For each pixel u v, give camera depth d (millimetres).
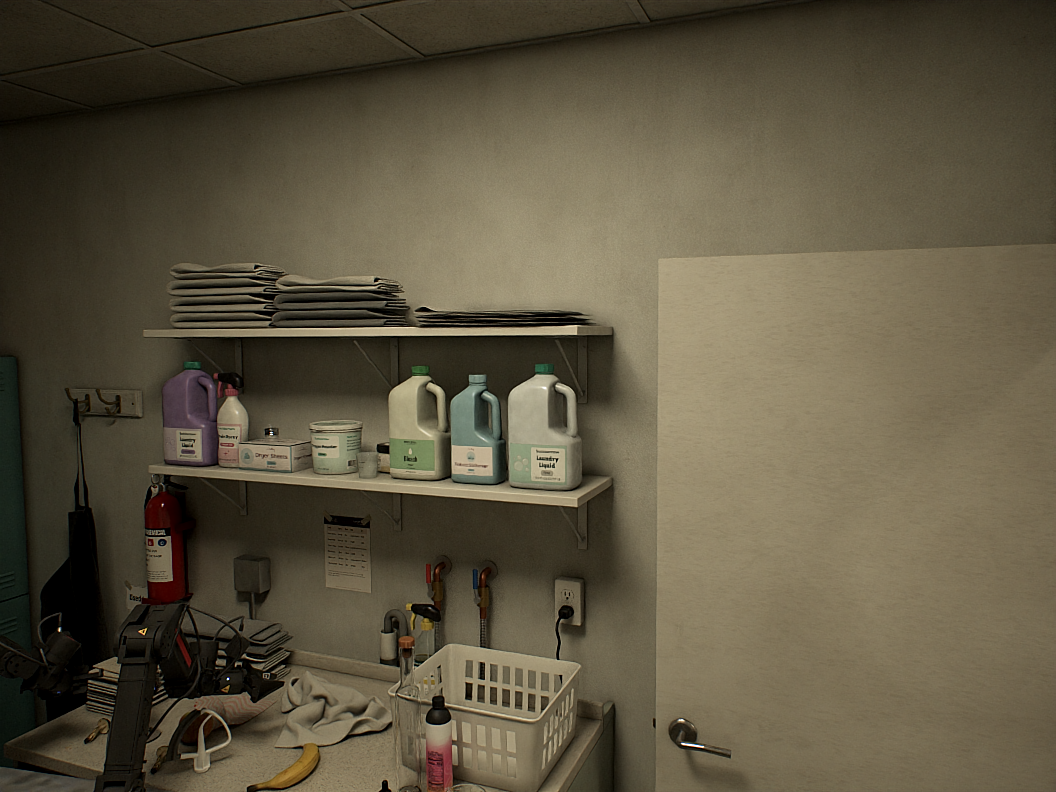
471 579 2150
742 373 1664
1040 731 1522
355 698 1931
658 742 1783
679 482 1726
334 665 2205
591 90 1932
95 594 2578
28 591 2807
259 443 2086
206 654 1728
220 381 2149
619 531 1983
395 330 1861
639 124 1894
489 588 2132
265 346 2355
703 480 1708
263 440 2146
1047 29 1577
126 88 2327
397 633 2252
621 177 1919
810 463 1631
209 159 2385
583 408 1996
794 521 1650
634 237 1917
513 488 1829
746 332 1656
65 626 2629
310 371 2301
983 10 1615
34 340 2723
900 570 1587
